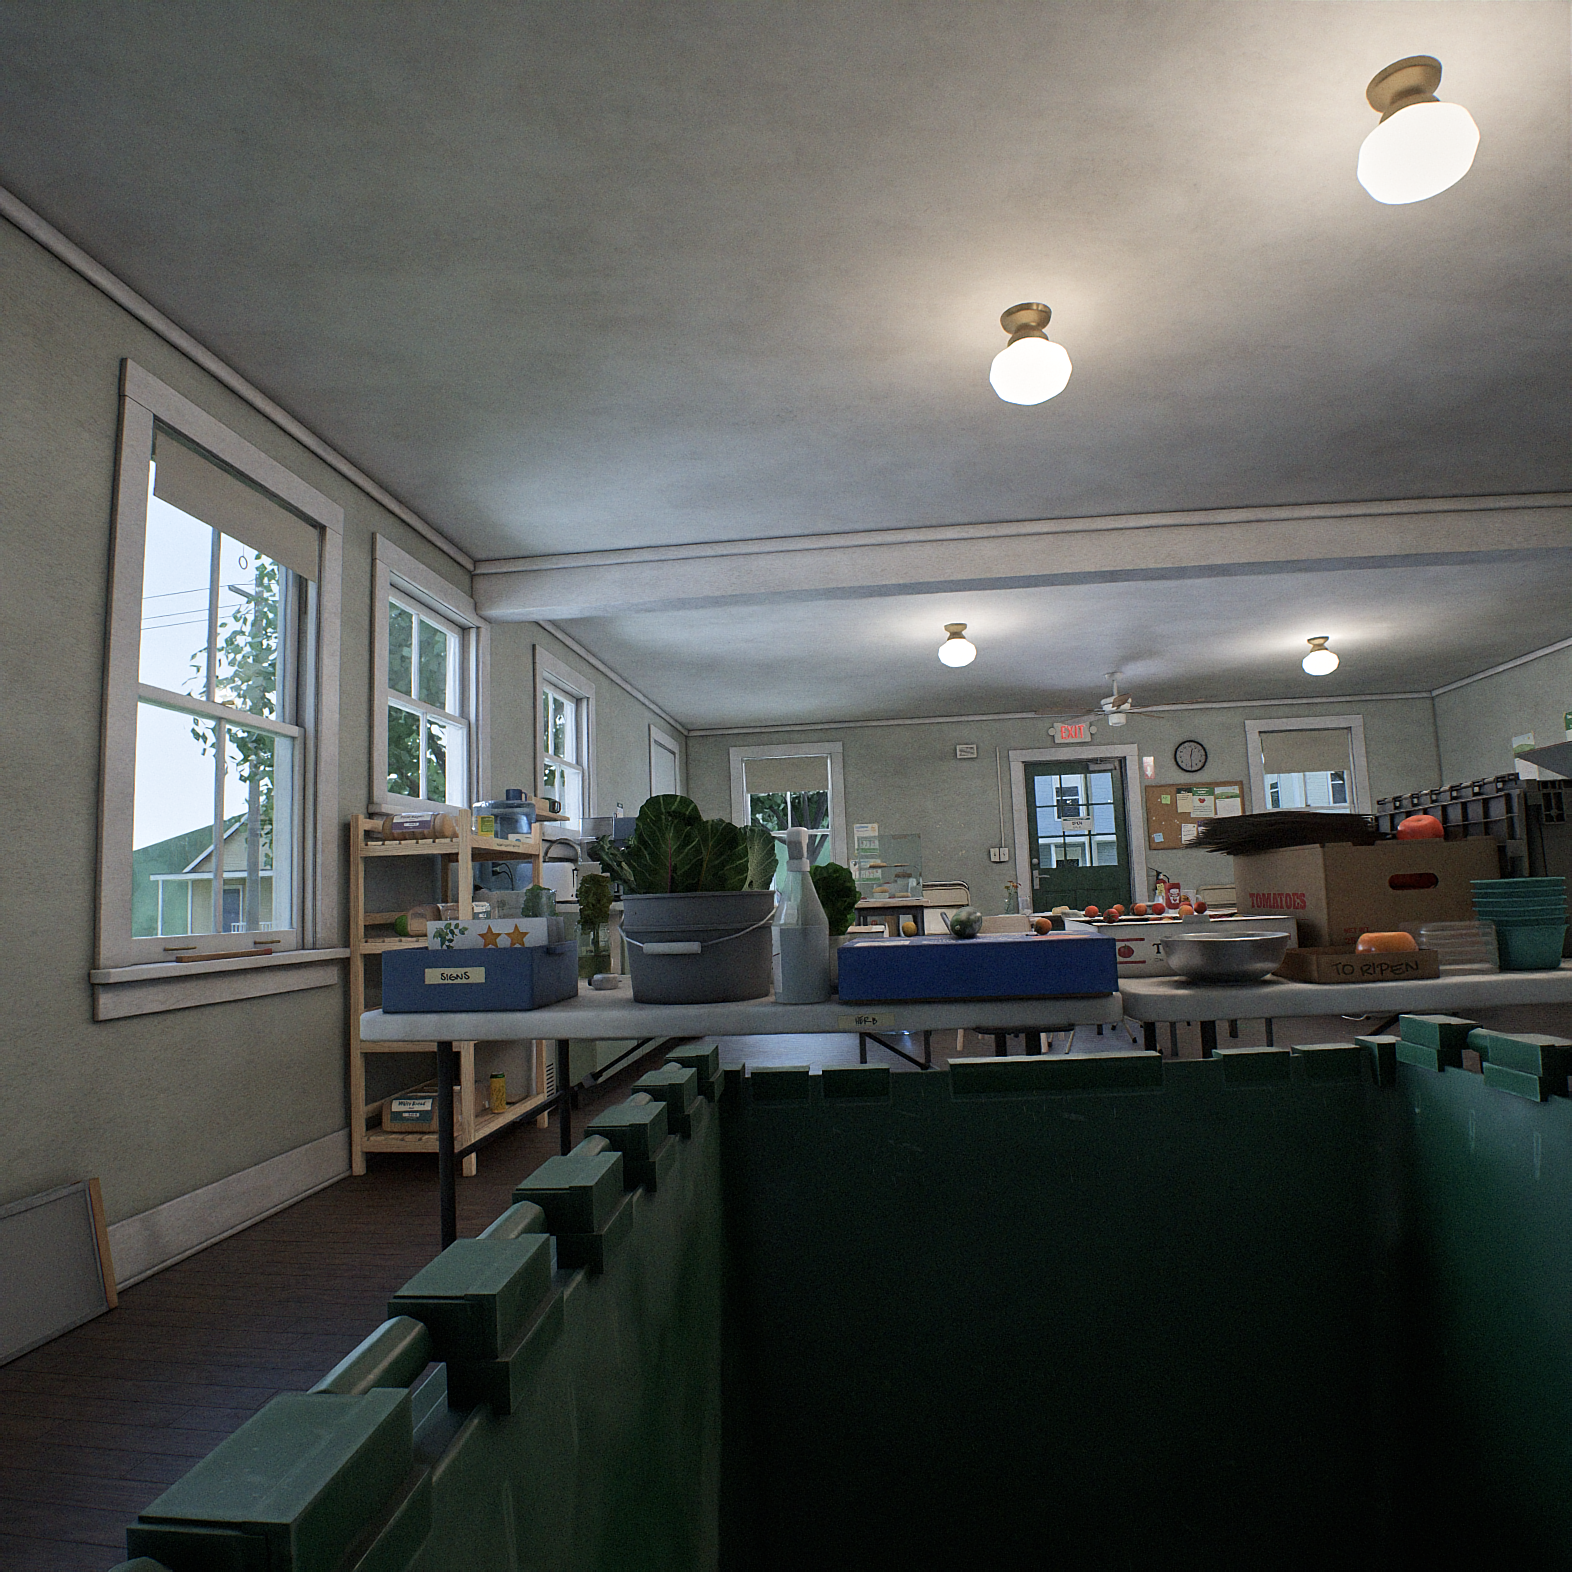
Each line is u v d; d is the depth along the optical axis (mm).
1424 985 1436
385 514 3943
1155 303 2823
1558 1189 383
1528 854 1657
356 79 1911
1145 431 3649
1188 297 2794
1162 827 9238
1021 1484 492
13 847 2138
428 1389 222
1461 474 4093
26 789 2181
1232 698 9157
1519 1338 400
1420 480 4153
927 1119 527
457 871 4469
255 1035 2967
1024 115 2094
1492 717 8190
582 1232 264
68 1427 1670
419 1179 3325
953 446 3734
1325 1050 520
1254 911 1970
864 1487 496
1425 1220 477
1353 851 1674
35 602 2225
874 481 4032
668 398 3289
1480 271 2664
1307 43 1897
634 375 3132
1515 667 7831
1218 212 2423
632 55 1899
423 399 3210
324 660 3424
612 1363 270
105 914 2376
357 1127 3408
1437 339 3025
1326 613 6276
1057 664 7496
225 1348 2011
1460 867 1663
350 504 3674
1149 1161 516
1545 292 2761
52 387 2284
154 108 1935
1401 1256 492
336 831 3452
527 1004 1574
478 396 3212
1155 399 3404
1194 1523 484
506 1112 3710
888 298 2769
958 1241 515
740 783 9659
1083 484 4128
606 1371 264
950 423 3546
